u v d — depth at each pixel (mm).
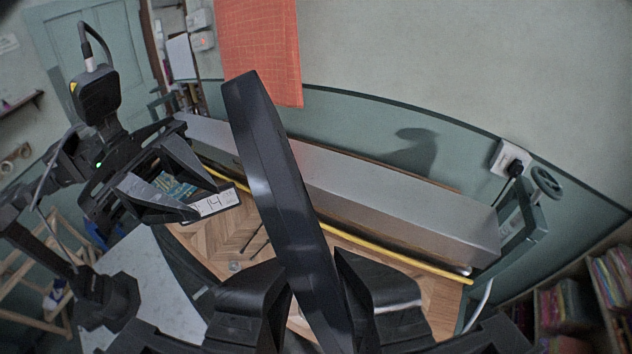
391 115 618
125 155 144
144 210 147
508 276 671
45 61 388
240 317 58
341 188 401
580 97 186
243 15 468
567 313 263
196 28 705
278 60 532
